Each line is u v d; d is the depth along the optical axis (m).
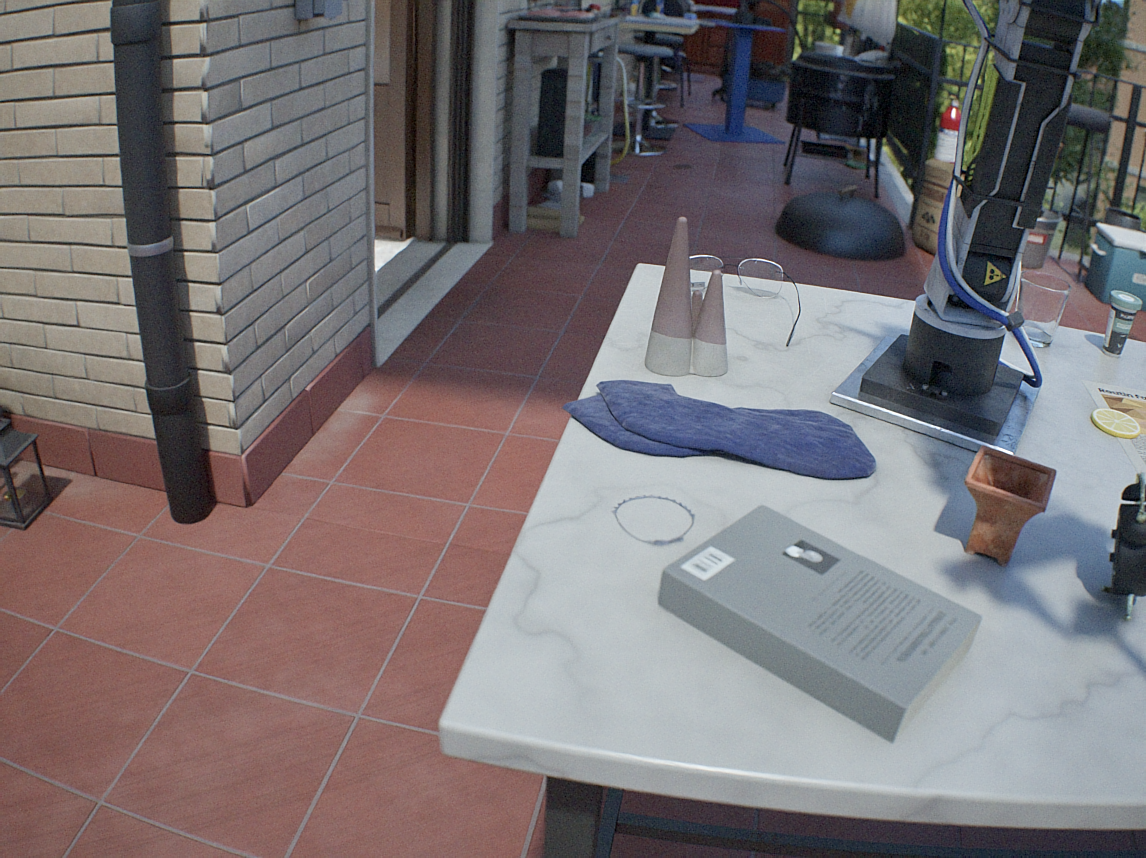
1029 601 0.607
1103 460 0.796
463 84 3.340
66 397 1.926
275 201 1.879
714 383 0.883
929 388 0.826
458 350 2.733
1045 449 0.808
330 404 2.329
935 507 0.711
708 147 5.606
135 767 1.293
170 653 1.535
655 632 0.570
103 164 1.631
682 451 0.756
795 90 4.721
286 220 1.947
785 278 3.484
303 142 1.953
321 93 1.992
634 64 7.062
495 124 3.471
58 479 1.988
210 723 1.403
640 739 0.490
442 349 2.734
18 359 1.904
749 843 1.078
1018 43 0.624
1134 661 0.547
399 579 1.788
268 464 2.018
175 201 1.641
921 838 1.279
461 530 1.947
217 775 1.308
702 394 0.861
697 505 0.698
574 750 0.483
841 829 1.300
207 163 1.592
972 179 0.727
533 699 0.513
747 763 0.477
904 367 0.876
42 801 1.192
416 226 3.612
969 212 0.735
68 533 1.810
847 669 0.503
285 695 1.483
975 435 0.798
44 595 1.623
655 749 0.484
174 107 1.548
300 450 2.186
